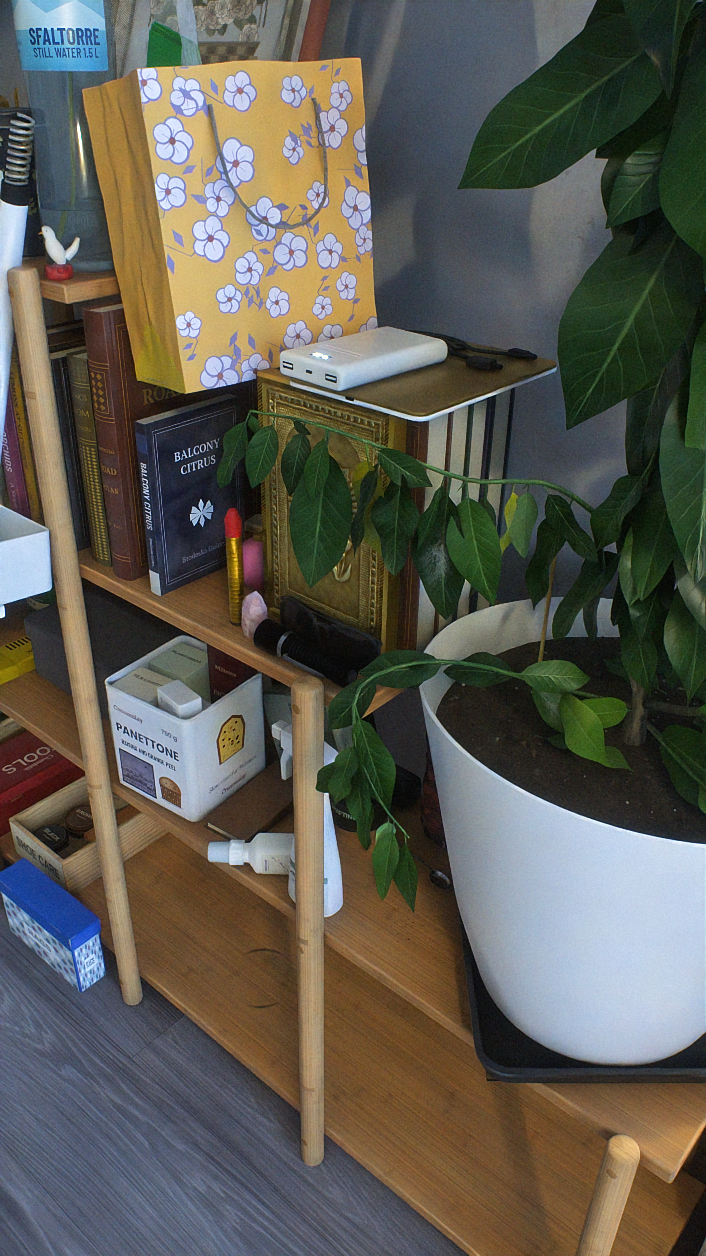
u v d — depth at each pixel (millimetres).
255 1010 1378
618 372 655
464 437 864
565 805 770
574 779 799
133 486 1010
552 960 783
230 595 961
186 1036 1407
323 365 795
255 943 1483
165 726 1127
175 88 759
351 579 896
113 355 935
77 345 1058
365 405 785
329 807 1009
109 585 1064
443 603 781
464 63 962
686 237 570
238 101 784
